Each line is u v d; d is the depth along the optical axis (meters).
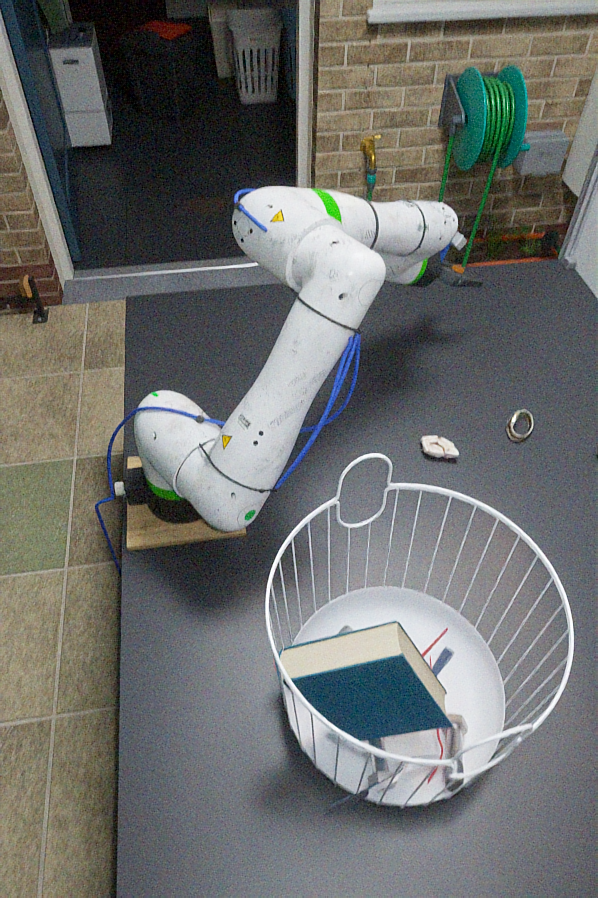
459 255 2.987
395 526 1.345
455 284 1.582
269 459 1.062
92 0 4.636
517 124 2.397
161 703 1.107
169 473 1.145
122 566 1.279
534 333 1.755
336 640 0.901
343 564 1.286
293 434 1.069
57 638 1.951
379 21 2.322
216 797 1.013
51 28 3.586
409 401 1.583
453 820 0.995
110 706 1.825
